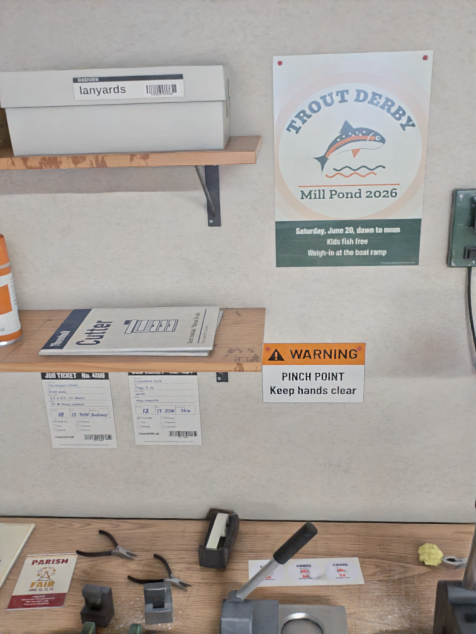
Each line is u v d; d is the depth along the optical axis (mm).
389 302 1283
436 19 1093
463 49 1108
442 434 1384
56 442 1453
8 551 1395
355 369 1340
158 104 940
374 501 1458
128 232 1265
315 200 1217
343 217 1225
